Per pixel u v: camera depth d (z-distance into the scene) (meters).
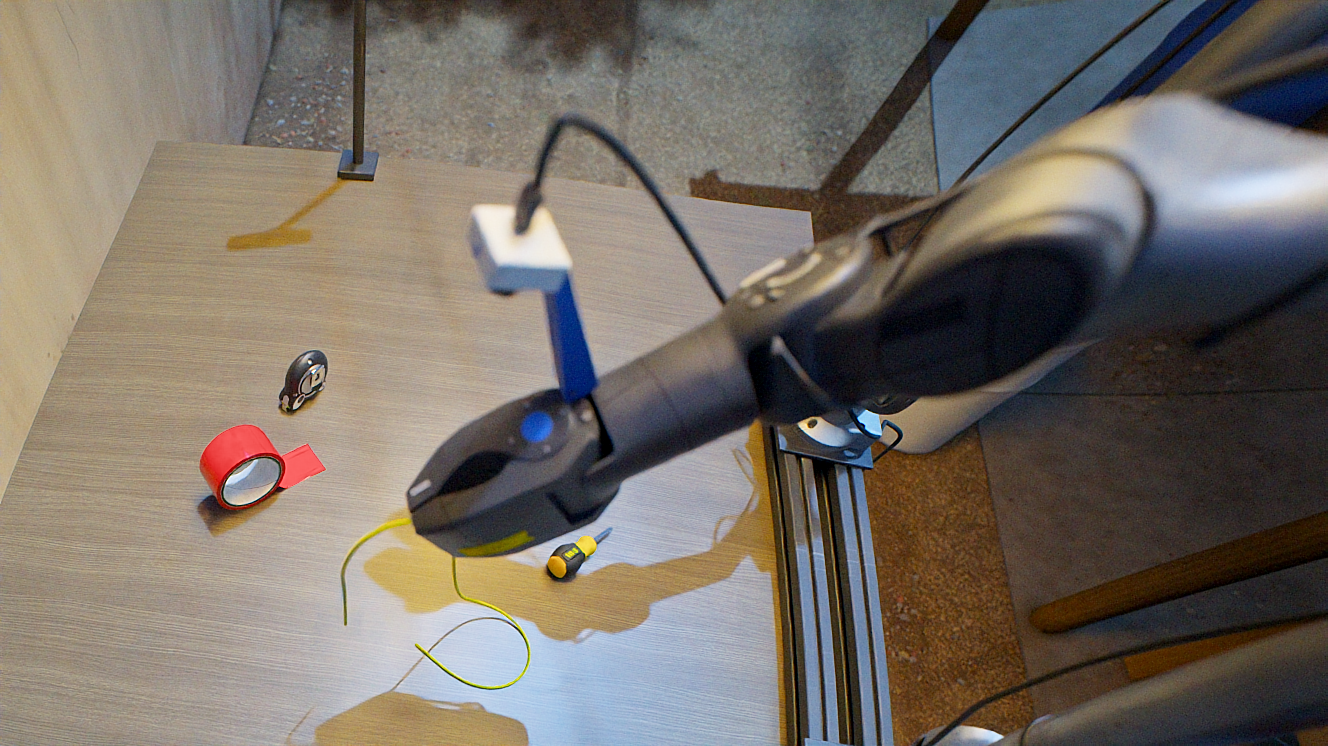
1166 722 0.316
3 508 0.725
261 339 0.790
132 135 1.326
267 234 0.849
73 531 0.714
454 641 0.675
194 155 0.904
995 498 1.659
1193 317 0.212
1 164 0.936
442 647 0.674
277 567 0.699
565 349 0.298
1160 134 0.206
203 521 0.715
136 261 0.837
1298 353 1.768
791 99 2.134
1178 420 1.720
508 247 0.235
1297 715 0.285
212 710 0.657
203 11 1.609
